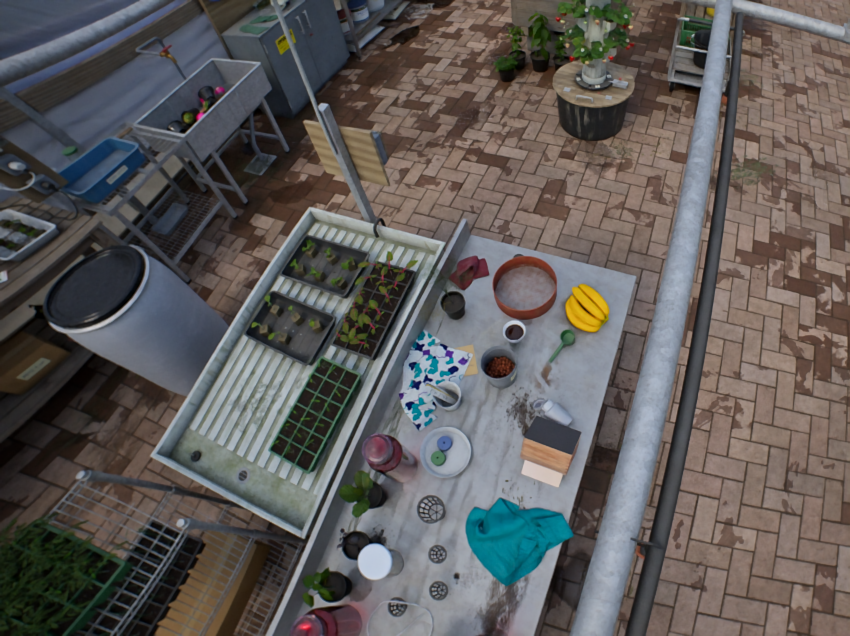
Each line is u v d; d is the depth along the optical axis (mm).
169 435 1546
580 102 3285
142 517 2005
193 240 2777
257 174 3387
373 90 3968
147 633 1295
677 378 2590
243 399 1706
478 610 1251
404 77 4074
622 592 333
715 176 3451
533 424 1491
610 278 1927
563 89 3367
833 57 4555
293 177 3369
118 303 1655
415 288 2031
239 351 1822
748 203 3313
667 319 463
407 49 4345
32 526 1153
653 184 3382
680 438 415
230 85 3168
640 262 3007
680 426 422
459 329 1783
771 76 4241
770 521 2153
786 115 3909
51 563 1051
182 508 2041
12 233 2039
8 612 1008
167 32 2761
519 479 1487
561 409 1558
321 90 3991
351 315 1827
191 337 2032
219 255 2950
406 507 1415
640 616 331
